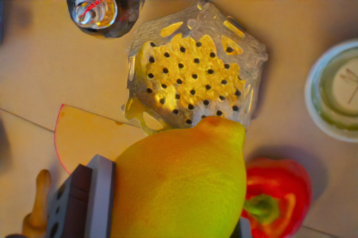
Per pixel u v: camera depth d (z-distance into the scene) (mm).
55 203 158
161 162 159
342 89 412
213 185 156
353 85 407
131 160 166
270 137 460
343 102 415
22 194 598
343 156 440
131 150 171
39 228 566
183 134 169
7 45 527
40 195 550
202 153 161
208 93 448
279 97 443
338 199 456
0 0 498
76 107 524
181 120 466
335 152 441
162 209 152
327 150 444
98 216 145
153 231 152
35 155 567
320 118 415
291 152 457
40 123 548
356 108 412
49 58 514
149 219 152
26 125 556
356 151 434
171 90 459
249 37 427
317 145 446
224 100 445
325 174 452
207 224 154
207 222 153
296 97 438
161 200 153
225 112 448
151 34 428
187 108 460
